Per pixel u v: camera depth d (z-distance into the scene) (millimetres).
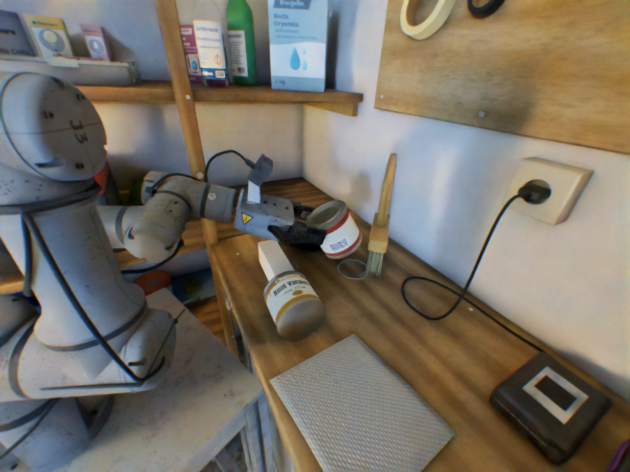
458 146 556
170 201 410
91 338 258
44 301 245
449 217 611
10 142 177
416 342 482
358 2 704
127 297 288
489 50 456
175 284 1099
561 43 379
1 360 270
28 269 220
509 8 421
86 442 363
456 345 481
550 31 386
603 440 365
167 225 381
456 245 611
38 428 323
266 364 433
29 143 179
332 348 459
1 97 172
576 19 362
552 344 488
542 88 407
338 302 557
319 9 640
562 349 476
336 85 860
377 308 548
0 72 183
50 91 187
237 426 424
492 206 523
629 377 409
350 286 601
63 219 221
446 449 346
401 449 340
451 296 589
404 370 435
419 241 704
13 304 304
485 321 533
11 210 195
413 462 329
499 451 347
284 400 383
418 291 598
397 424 364
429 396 402
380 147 751
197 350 493
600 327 424
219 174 1037
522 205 441
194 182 460
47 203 205
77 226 232
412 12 541
